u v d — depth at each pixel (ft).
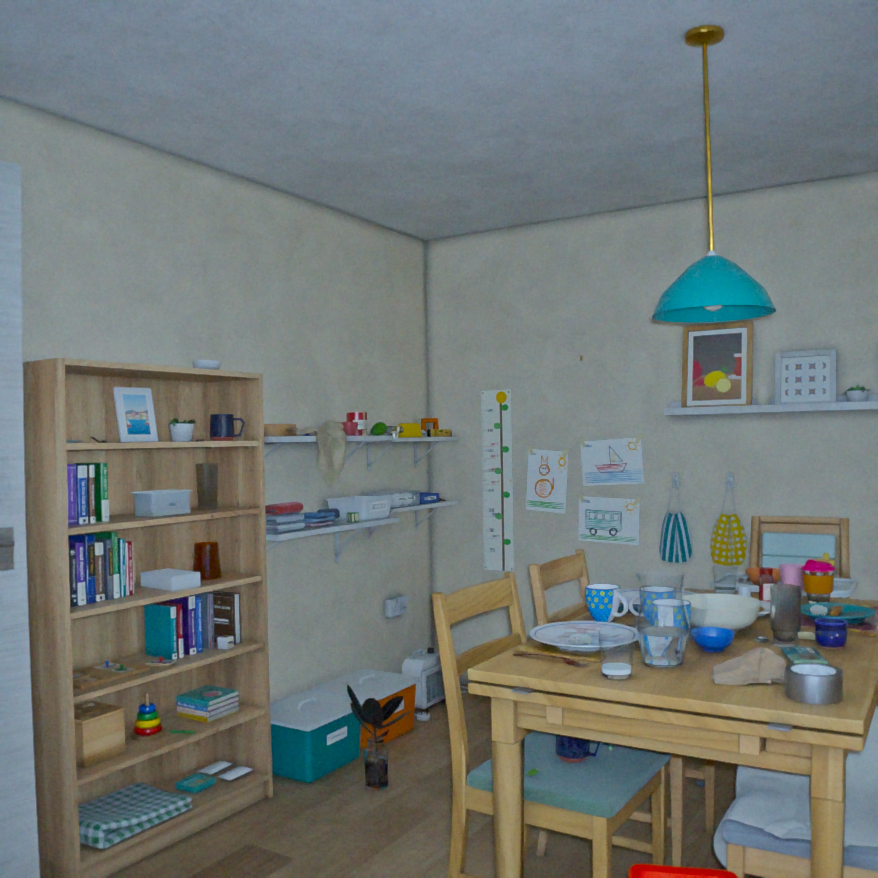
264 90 8.178
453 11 6.716
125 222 9.364
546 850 8.299
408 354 14.155
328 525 11.275
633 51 7.468
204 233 10.361
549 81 8.103
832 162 10.580
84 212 8.913
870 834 5.347
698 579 12.270
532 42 7.279
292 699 11.175
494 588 7.628
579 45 7.345
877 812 5.659
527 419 13.675
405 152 10.080
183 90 8.113
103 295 9.114
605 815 5.998
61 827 7.659
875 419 11.025
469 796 6.653
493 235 13.957
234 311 10.783
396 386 13.844
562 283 13.330
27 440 7.825
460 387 14.316
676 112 8.916
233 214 10.782
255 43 7.185
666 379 12.487
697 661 6.196
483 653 7.345
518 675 5.945
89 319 8.961
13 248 7.501
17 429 7.520
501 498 13.932
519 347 13.734
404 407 14.033
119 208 9.295
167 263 9.868
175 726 9.143
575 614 9.046
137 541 9.329
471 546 14.239
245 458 9.871
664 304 6.979
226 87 8.079
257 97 8.342
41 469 7.713
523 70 7.848
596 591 7.533
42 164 8.488
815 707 5.056
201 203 10.322
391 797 9.753
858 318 11.116
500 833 6.161
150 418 8.896
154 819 8.410
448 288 14.417
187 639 9.190
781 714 5.009
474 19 6.854
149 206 9.648
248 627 9.881
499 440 13.940
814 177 11.211
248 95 8.286
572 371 13.261
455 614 7.067
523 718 6.105
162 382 9.660
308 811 9.396
